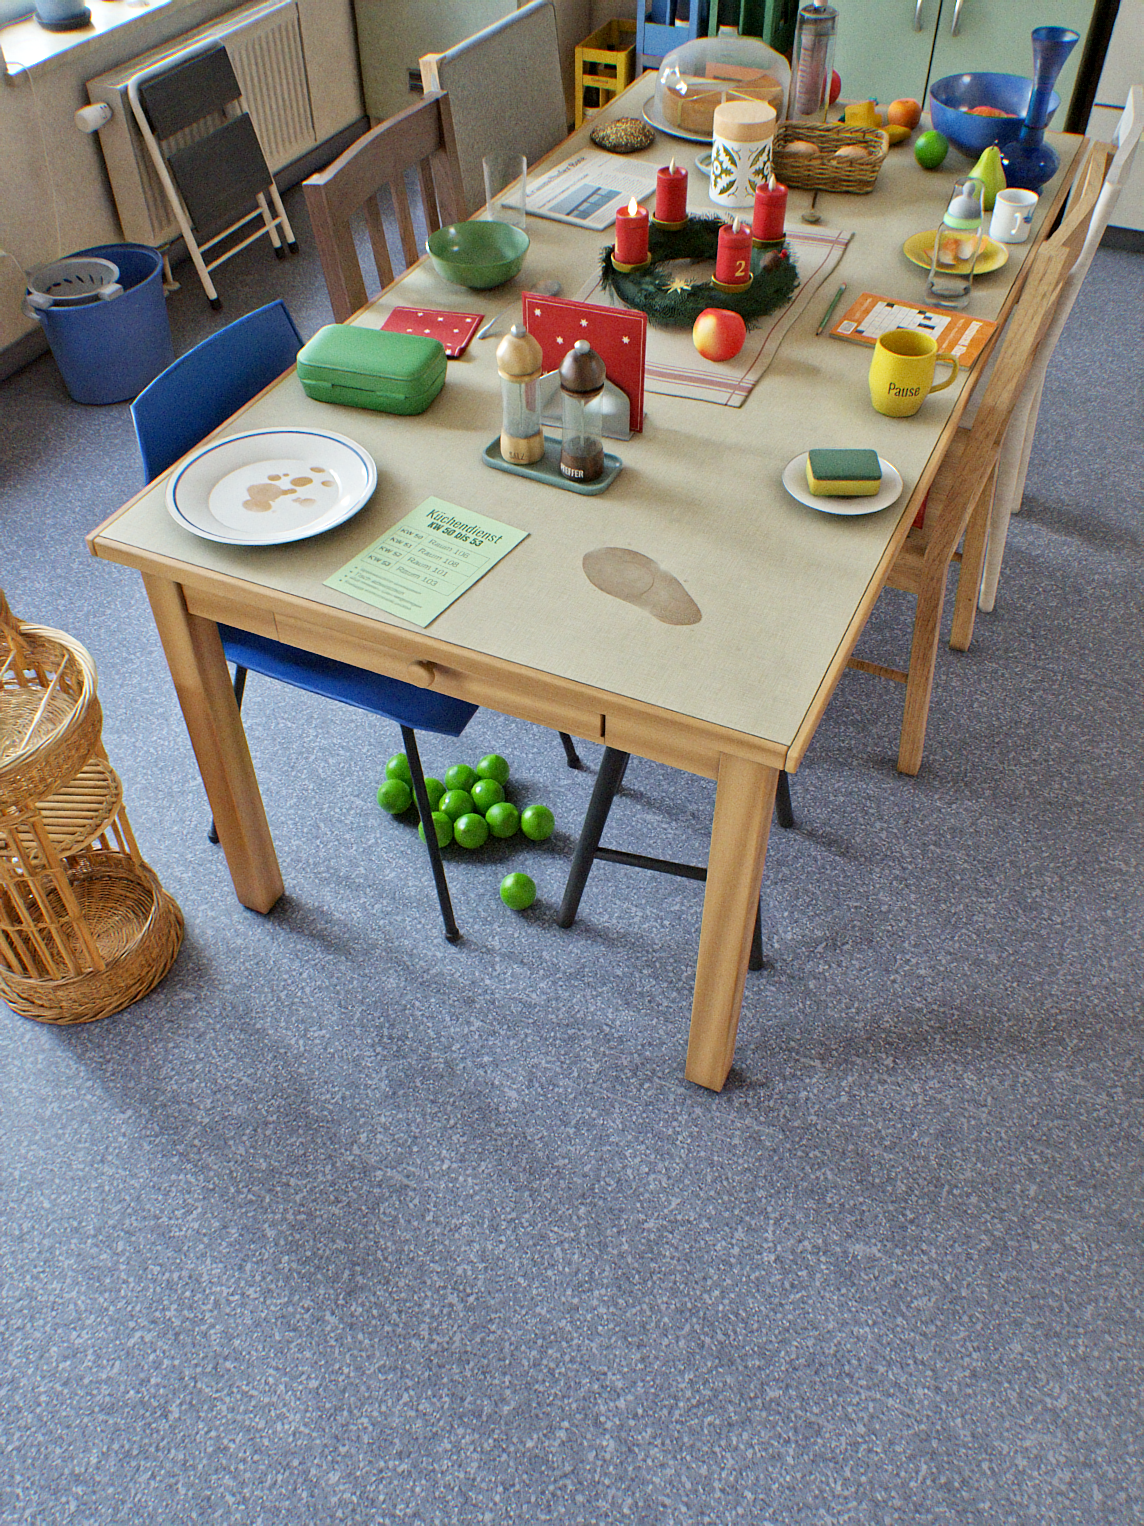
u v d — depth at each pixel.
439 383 1.792
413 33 4.098
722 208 2.234
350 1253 1.716
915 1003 1.984
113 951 2.046
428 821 1.932
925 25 3.565
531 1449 1.549
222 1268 1.702
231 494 1.633
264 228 3.648
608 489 1.646
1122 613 2.631
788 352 1.887
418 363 1.740
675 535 1.577
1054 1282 1.685
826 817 2.249
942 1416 1.573
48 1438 1.559
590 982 2.013
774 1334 1.641
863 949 2.054
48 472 3.002
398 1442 1.555
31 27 3.251
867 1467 1.534
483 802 2.220
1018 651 2.551
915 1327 1.646
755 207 1.954
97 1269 1.702
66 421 3.155
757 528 1.587
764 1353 1.625
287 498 1.626
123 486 2.961
